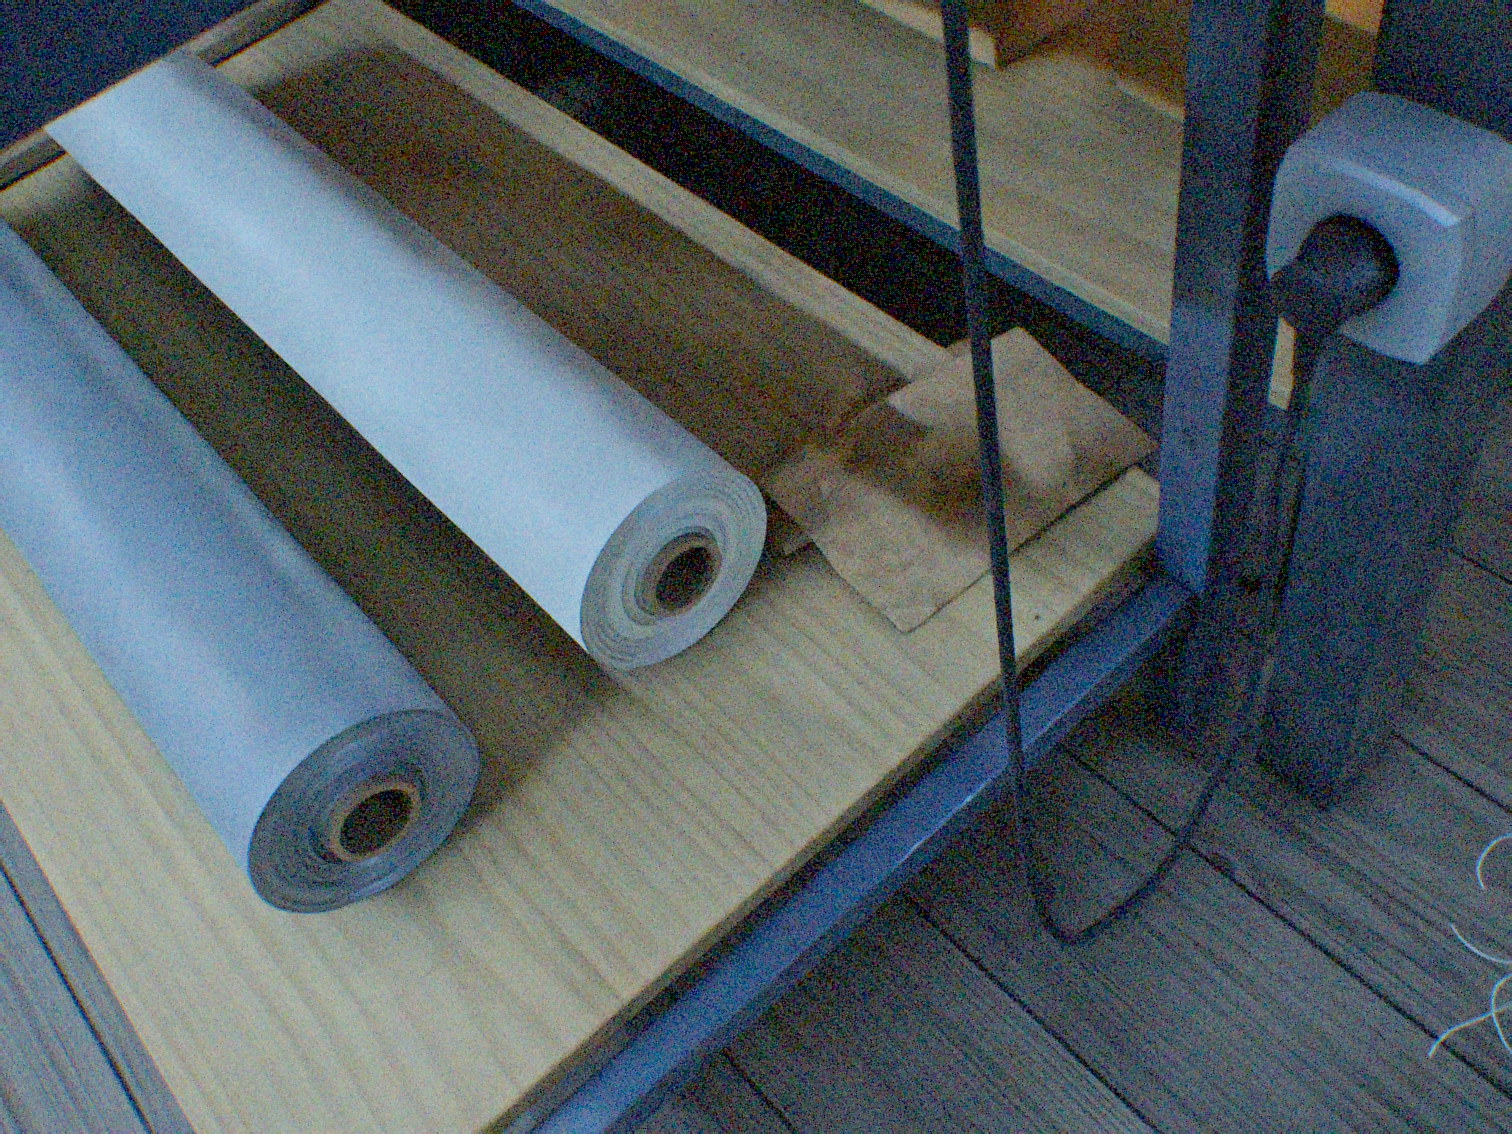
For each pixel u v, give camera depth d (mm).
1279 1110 872
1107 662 873
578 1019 774
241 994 819
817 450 955
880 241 1408
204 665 789
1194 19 613
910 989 957
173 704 793
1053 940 960
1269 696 942
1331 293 567
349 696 763
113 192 1206
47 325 1014
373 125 1327
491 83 1334
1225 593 910
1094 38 1211
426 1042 782
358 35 1427
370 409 945
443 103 1328
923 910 989
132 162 1145
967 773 845
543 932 809
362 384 946
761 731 862
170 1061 802
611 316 1110
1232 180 654
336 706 756
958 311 1331
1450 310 574
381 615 970
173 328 1198
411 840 836
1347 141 572
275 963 827
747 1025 802
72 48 301
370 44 1413
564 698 902
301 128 1345
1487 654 1028
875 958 974
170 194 1107
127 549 853
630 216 1179
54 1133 1004
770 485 942
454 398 888
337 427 1090
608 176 1217
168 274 1245
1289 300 582
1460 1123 850
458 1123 752
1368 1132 856
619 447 830
